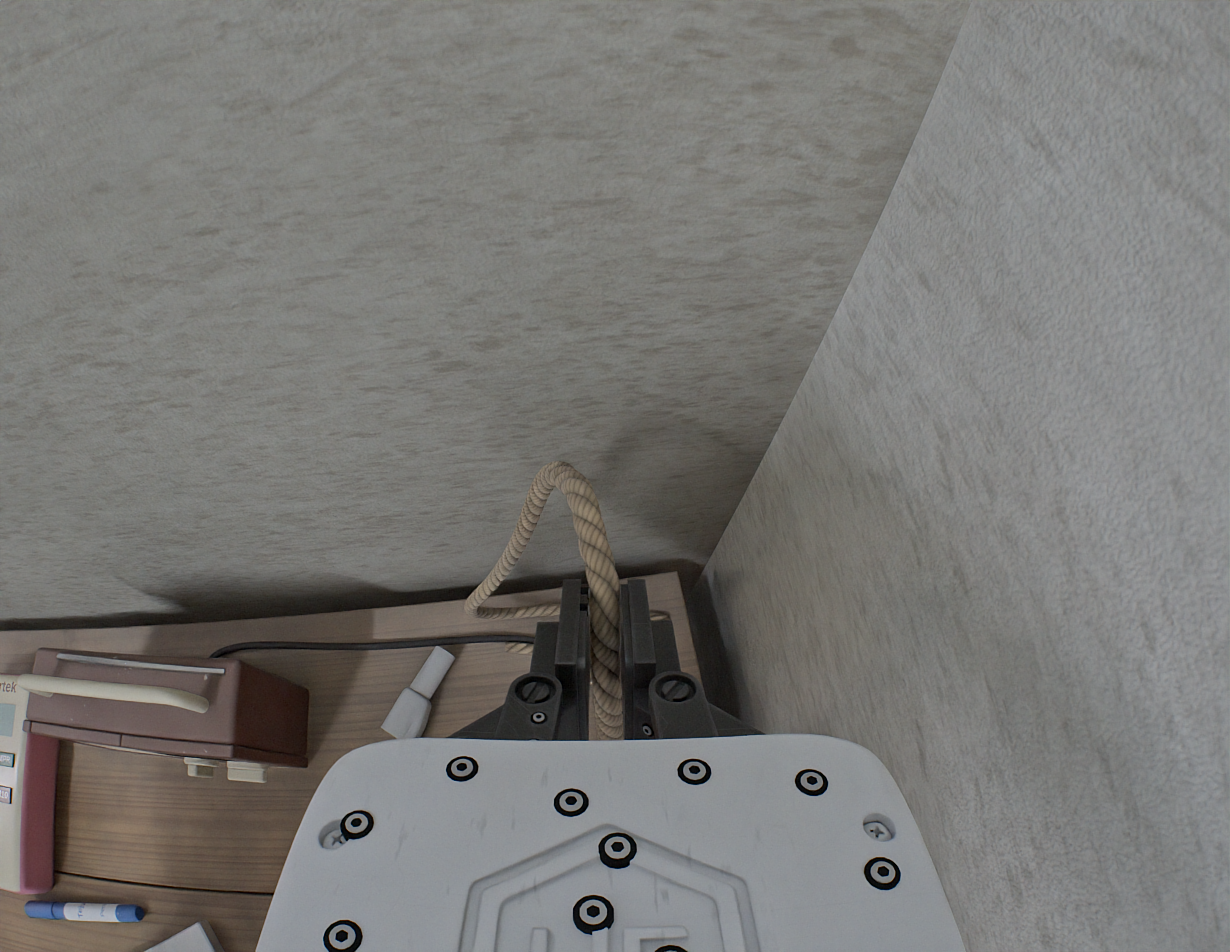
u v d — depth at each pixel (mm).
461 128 162
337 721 408
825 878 68
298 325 216
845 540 286
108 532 321
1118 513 126
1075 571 143
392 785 83
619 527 445
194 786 365
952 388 193
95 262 162
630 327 256
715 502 435
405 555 426
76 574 366
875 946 58
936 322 196
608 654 164
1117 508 127
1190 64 79
